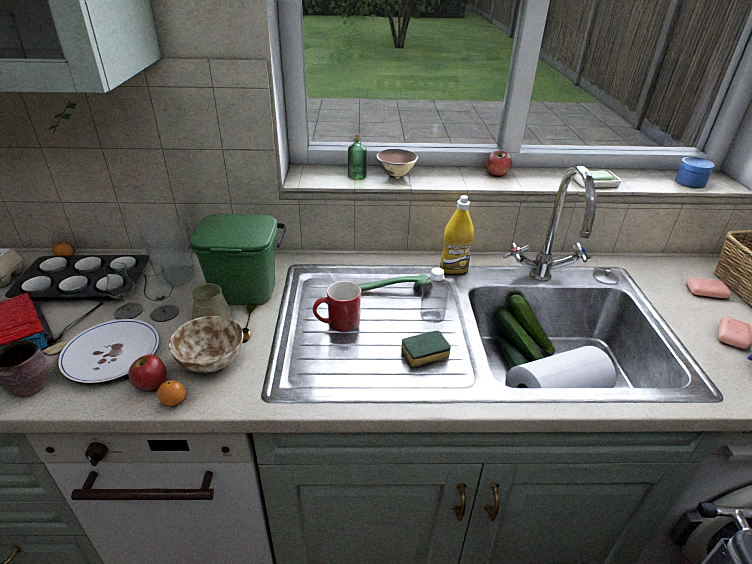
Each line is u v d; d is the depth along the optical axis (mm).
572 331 1412
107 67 899
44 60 863
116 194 1333
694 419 979
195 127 1234
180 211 1366
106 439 1010
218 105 1204
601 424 980
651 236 1441
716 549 891
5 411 956
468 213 1273
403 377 1058
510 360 1299
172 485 1113
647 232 1433
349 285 1176
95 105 1198
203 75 1164
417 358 1065
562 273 1384
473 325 1193
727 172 1478
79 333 1143
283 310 1221
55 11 817
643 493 1201
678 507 1262
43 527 1225
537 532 1282
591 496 1191
